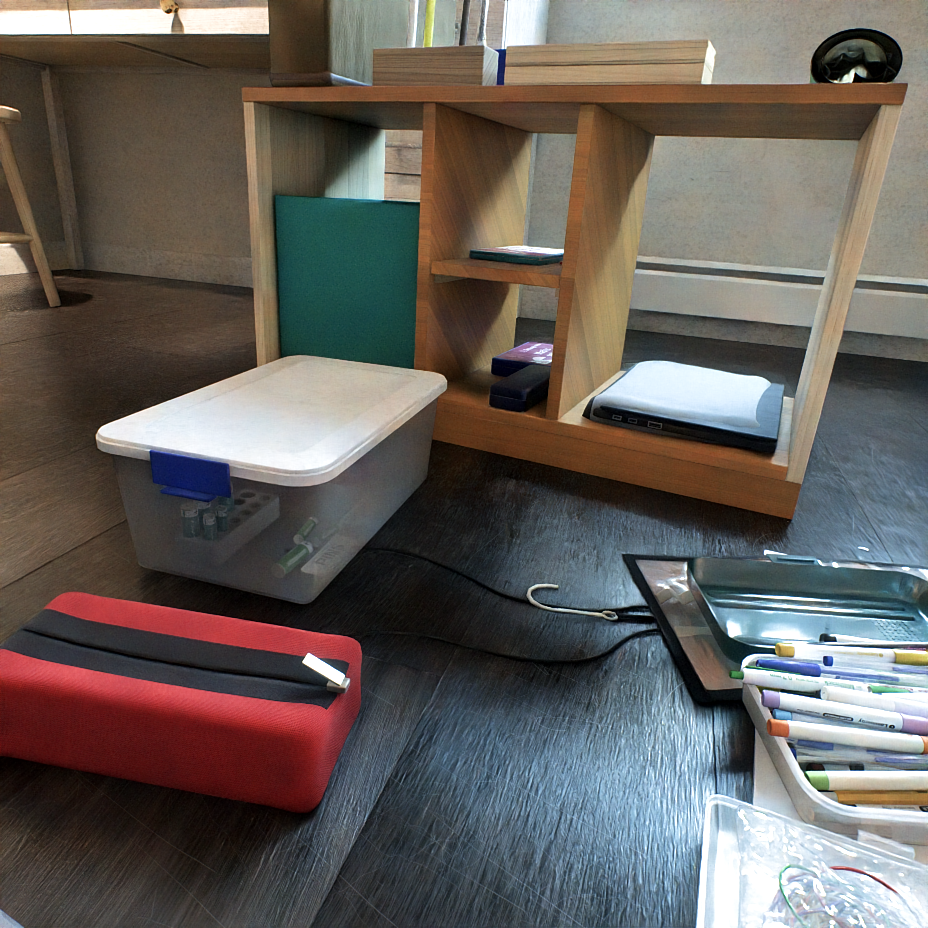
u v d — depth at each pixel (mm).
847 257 689
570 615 579
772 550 714
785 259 1789
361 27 907
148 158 2251
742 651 498
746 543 726
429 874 351
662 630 562
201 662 419
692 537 731
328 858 355
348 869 351
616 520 759
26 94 2196
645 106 747
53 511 699
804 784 397
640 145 969
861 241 680
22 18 1602
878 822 370
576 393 940
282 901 333
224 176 2190
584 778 416
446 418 953
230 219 2235
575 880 353
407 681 488
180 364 1282
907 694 438
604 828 383
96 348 1361
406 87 833
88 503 720
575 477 871
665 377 1008
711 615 531
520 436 911
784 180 1731
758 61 1664
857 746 402
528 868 357
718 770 428
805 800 397
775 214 1762
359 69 922
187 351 1382
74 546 636
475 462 899
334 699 393
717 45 1679
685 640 547
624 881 354
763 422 848
